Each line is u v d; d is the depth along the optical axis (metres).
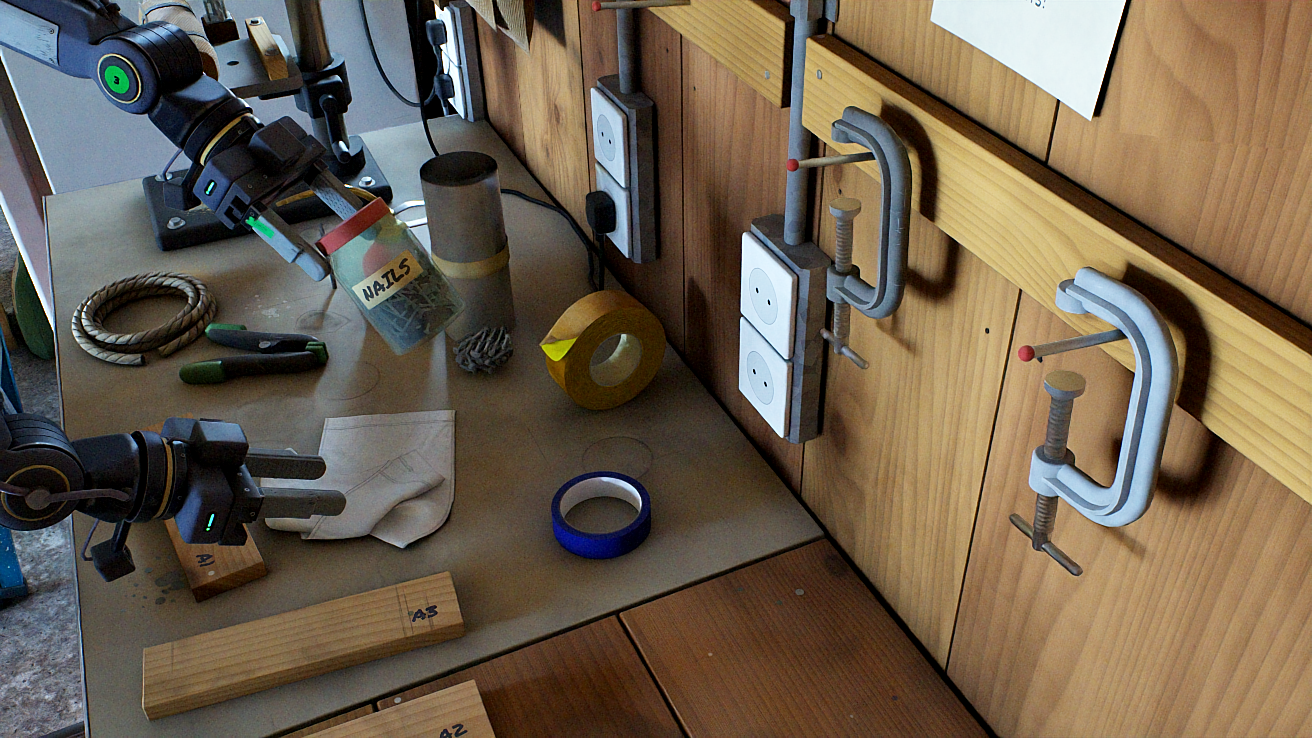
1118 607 0.737
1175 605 0.688
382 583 1.060
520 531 1.109
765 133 1.001
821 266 0.945
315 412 1.262
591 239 1.532
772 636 1.001
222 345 1.367
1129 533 0.707
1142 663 0.730
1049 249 0.671
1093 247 0.638
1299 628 0.606
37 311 2.894
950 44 0.738
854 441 1.005
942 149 0.739
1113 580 0.734
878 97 0.789
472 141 1.790
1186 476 0.650
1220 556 0.643
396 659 0.990
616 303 1.195
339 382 1.305
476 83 1.814
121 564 0.914
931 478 0.904
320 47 1.549
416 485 1.137
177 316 1.381
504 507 1.136
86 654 1.002
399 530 1.106
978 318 0.790
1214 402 0.588
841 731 0.923
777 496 1.141
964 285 0.795
